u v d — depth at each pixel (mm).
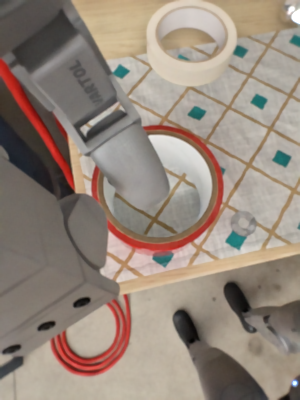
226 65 312
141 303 1093
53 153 458
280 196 279
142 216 271
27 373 1017
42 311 51
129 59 327
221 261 260
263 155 292
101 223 81
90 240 64
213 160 228
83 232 63
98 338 1054
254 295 1107
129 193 105
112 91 92
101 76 86
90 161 288
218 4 355
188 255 261
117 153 100
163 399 999
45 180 558
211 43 335
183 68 292
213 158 228
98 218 81
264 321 790
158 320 1075
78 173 284
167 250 212
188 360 1036
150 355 1039
